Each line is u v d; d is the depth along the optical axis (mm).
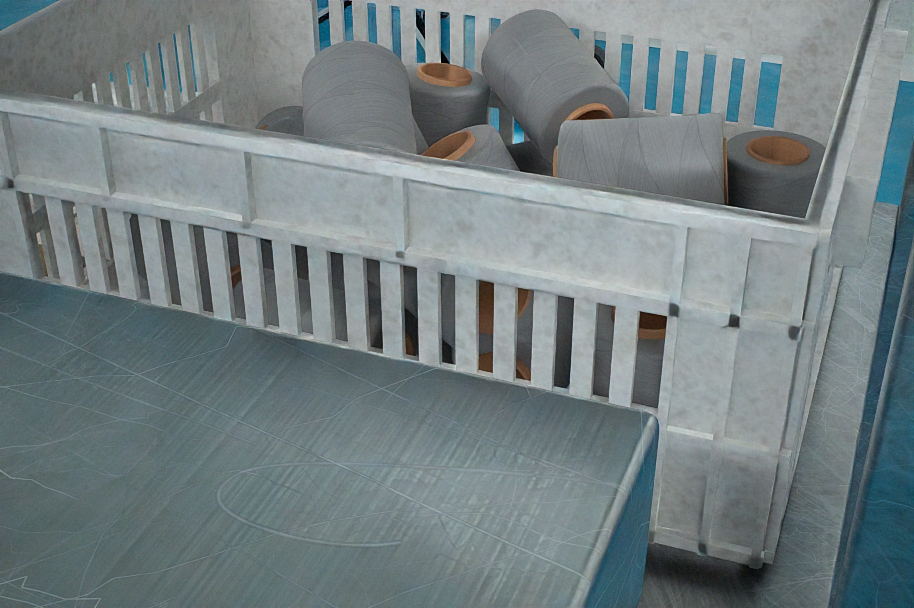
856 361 672
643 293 481
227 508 199
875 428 386
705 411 500
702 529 525
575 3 747
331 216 519
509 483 205
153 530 195
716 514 524
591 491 203
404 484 204
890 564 406
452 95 734
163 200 548
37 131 554
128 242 567
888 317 837
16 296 254
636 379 516
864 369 666
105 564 189
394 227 511
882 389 388
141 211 549
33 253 591
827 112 727
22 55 624
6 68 615
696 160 601
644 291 483
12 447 212
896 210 819
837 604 424
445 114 738
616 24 746
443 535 194
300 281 605
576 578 186
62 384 228
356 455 211
